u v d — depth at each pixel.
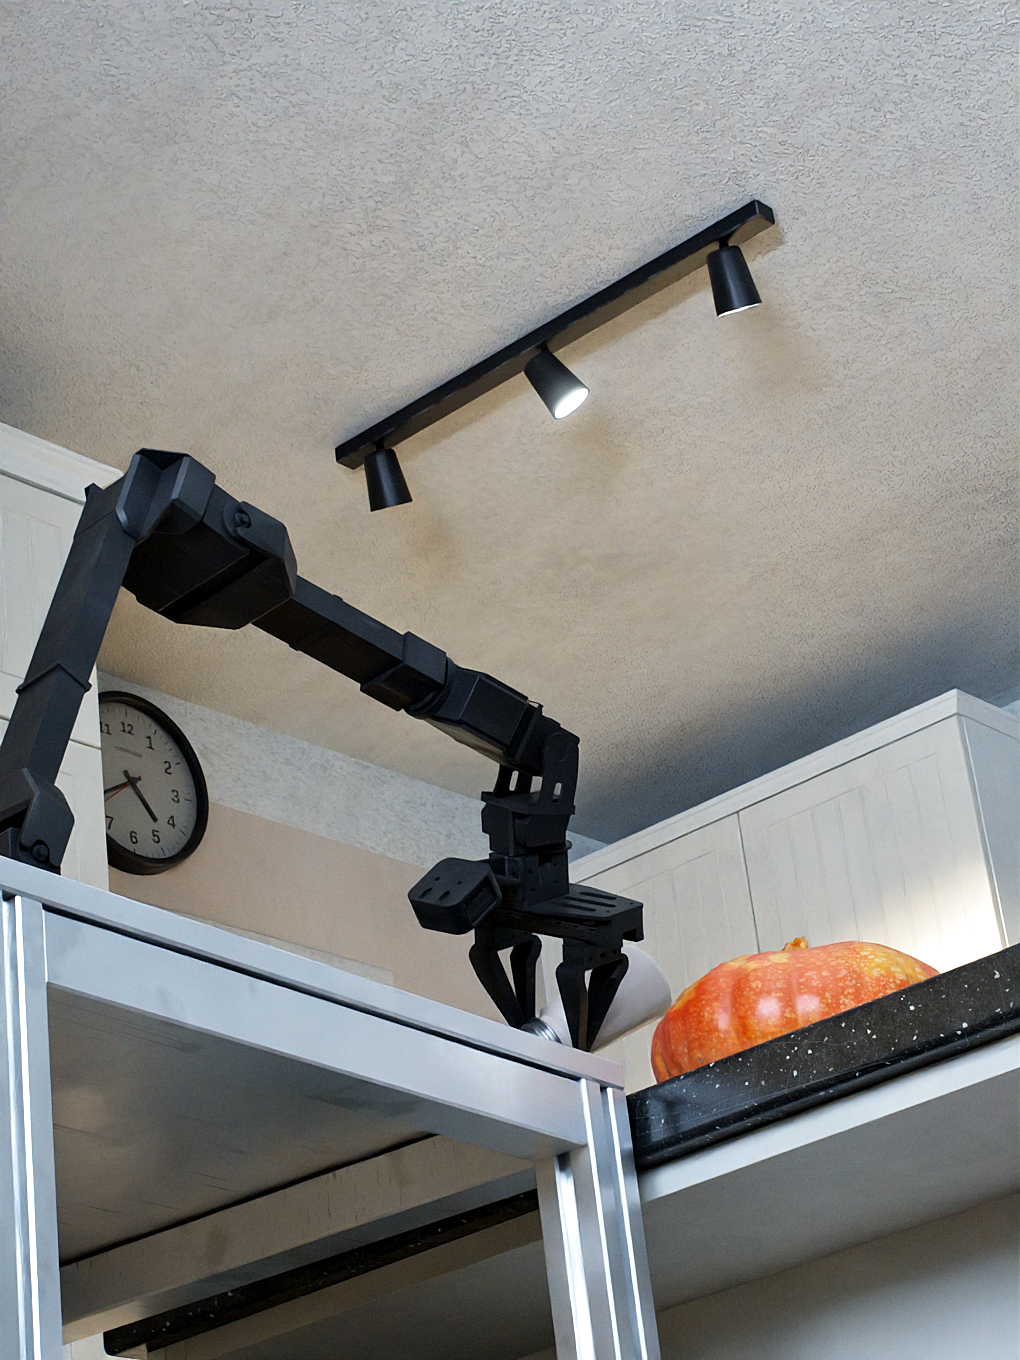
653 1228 1.715
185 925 1.404
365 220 3.729
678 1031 1.746
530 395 4.139
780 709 5.137
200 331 3.908
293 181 3.640
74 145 3.530
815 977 1.719
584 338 4.025
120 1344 1.896
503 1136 1.583
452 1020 1.549
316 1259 1.751
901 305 4.040
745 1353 1.833
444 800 5.264
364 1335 1.857
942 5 3.476
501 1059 1.576
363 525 4.411
